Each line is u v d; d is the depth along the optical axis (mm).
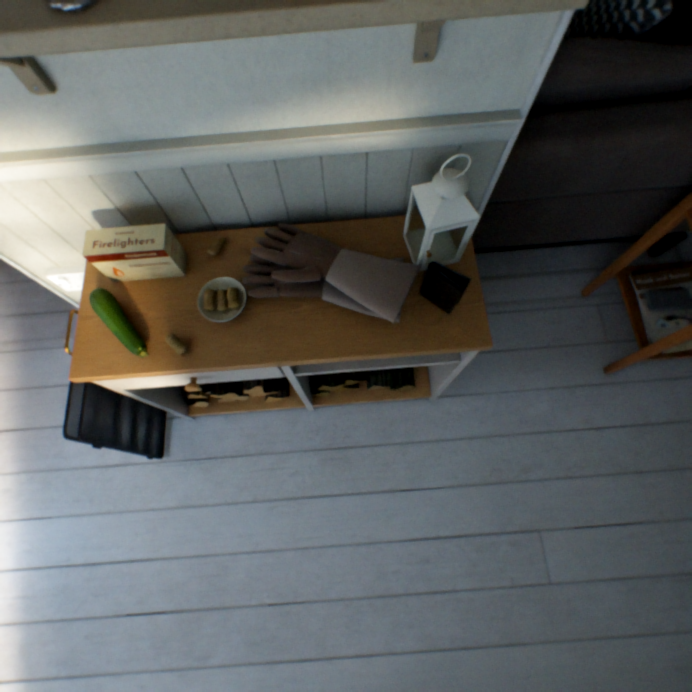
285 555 1291
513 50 628
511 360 1472
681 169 1056
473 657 1190
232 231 949
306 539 1304
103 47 406
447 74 657
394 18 401
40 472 1398
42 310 1596
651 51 886
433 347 843
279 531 1315
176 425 1435
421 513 1318
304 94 671
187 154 754
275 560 1288
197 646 1220
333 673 1188
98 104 661
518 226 1317
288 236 867
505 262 1599
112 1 398
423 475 1355
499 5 397
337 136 726
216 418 1438
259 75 635
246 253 929
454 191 707
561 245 1466
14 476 1396
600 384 1435
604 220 1321
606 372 1434
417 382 1387
